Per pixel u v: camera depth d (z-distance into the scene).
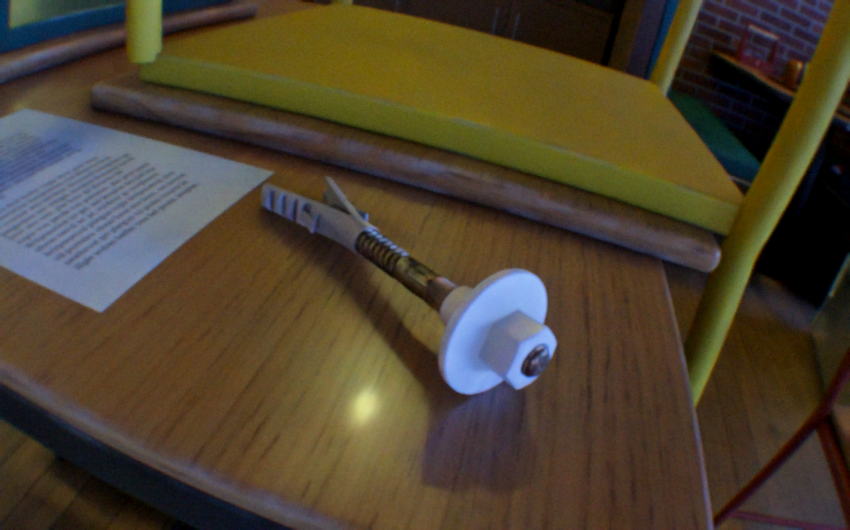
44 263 0.176
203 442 0.133
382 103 0.286
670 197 0.273
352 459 0.139
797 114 0.231
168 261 0.193
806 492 1.126
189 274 0.190
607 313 0.220
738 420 1.336
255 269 0.200
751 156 1.894
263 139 0.288
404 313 0.196
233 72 0.295
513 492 0.138
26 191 0.213
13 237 0.184
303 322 0.181
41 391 0.132
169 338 0.161
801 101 0.228
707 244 0.263
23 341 0.144
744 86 2.686
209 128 0.292
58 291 0.166
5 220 0.192
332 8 0.547
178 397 0.143
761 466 1.194
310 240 0.224
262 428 0.141
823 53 0.213
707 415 1.337
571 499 0.139
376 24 0.497
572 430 0.161
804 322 1.883
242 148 0.289
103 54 0.413
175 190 0.237
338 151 0.282
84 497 0.831
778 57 2.554
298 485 0.129
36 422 0.136
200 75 0.300
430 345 0.184
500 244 0.252
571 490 0.142
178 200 0.231
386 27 0.491
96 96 0.298
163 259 0.194
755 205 0.257
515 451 0.151
